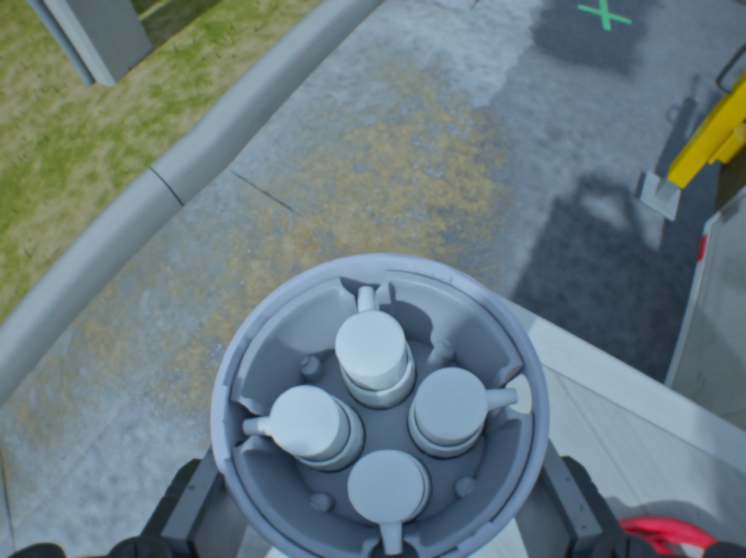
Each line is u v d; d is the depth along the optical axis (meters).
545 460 0.090
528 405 0.385
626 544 0.060
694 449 0.355
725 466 0.345
